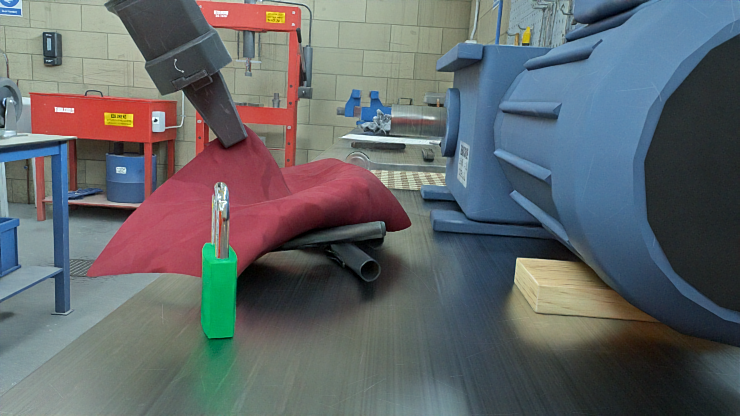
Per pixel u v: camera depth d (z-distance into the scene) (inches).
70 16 183.18
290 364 10.26
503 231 21.55
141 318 11.89
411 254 18.20
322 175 21.32
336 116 185.33
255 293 13.77
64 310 103.84
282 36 181.83
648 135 9.20
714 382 10.68
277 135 187.01
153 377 9.52
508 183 21.04
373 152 53.12
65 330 97.40
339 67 182.76
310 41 171.24
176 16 15.81
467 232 21.62
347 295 14.03
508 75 20.40
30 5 183.07
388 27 180.23
